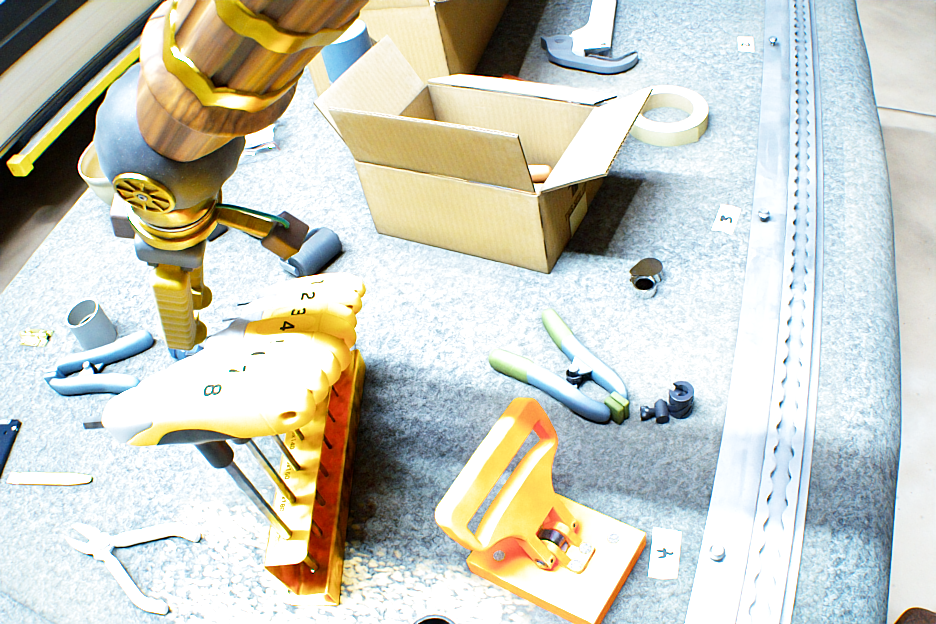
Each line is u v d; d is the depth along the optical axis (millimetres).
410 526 694
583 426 734
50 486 789
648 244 878
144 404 471
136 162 412
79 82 2413
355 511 714
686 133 975
